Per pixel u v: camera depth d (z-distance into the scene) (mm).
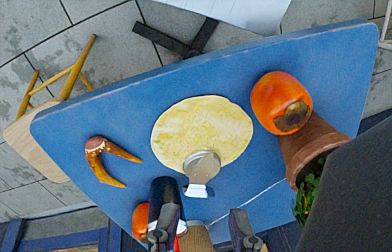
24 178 1431
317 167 330
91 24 901
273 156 446
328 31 292
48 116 314
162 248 116
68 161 378
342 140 288
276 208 595
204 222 579
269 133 403
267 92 283
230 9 387
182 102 328
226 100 339
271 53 305
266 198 548
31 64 953
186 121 357
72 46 945
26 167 1366
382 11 1011
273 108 274
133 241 1383
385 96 1433
